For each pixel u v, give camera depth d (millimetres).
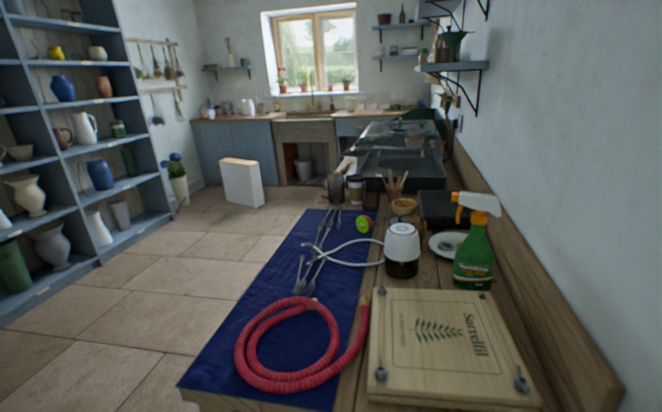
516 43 781
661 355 317
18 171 2297
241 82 4377
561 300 501
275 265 855
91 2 2666
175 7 3795
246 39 4147
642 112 352
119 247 2787
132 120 3018
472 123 1295
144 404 1460
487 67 1044
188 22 4023
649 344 333
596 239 431
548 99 592
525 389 442
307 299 661
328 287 754
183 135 3990
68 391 1545
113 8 2648
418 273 790
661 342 318
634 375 353
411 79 3929
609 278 401
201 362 573
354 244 936
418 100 3720
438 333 562
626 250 372
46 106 2173
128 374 1616
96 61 2511
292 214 3371
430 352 526
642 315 344
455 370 492
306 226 1065
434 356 518
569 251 501
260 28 4061
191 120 4067
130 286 2324
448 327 573
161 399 1478
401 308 626
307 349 587
